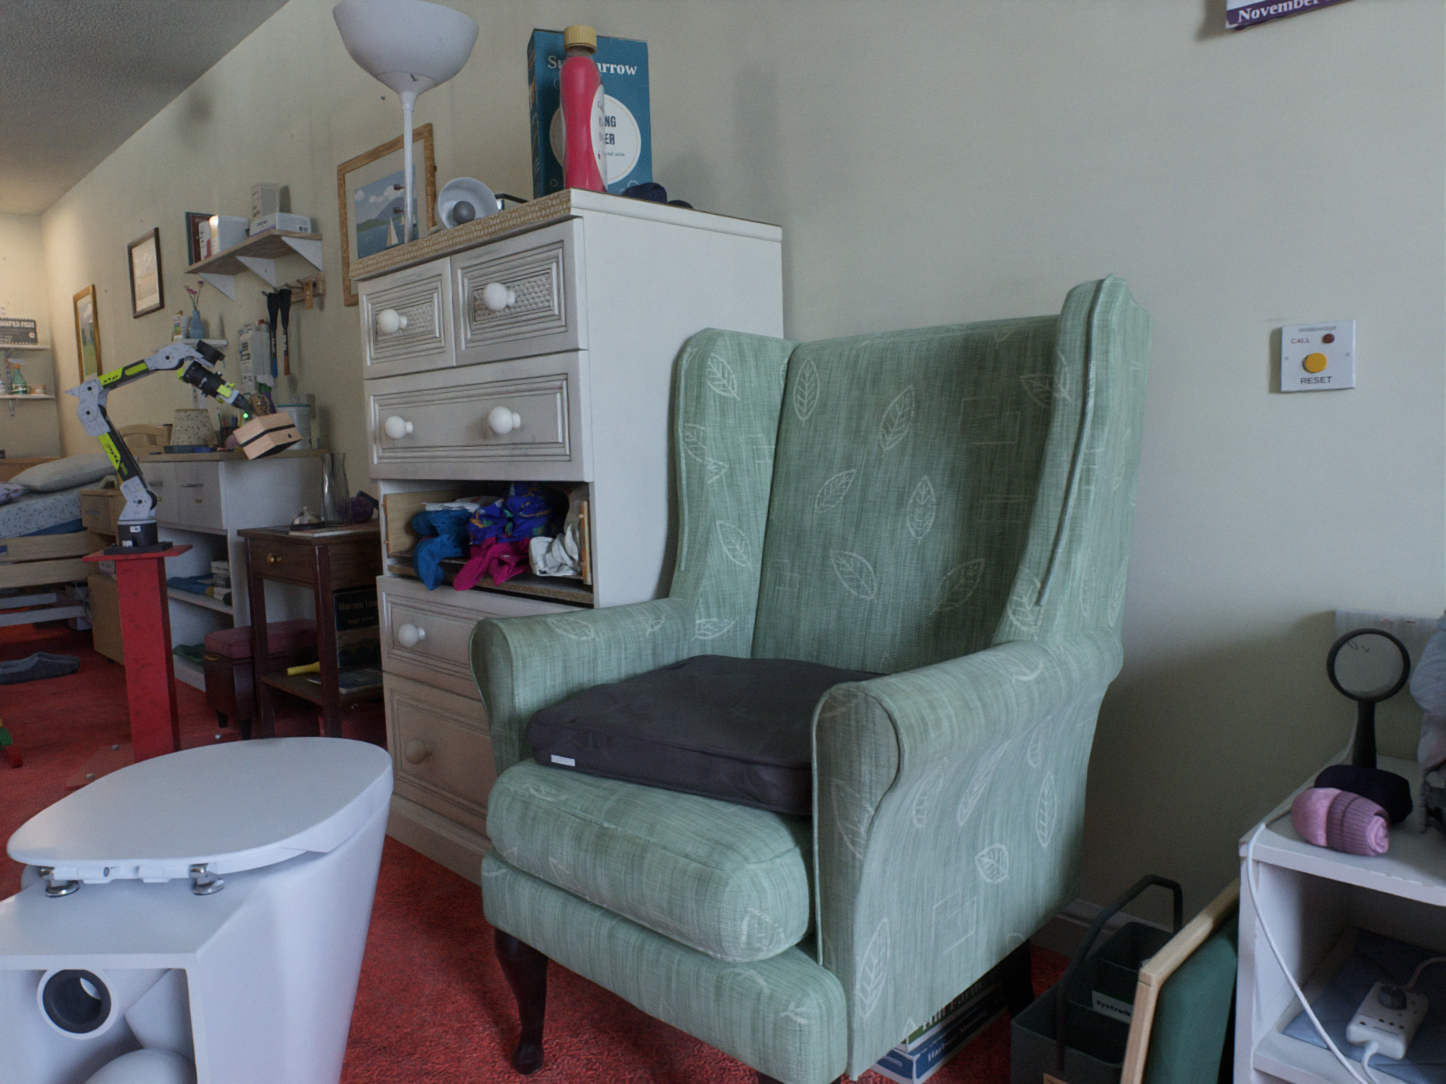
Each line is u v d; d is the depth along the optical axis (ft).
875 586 4.874
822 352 5.409
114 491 12.309
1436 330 3.906
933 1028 4.343
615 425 5.345
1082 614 4.065
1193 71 4.456
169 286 14.732
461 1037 4.693
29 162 16.546
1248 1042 3.393
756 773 3.427
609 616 4.820
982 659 3.590
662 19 6.836
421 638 6.623
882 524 4.902
